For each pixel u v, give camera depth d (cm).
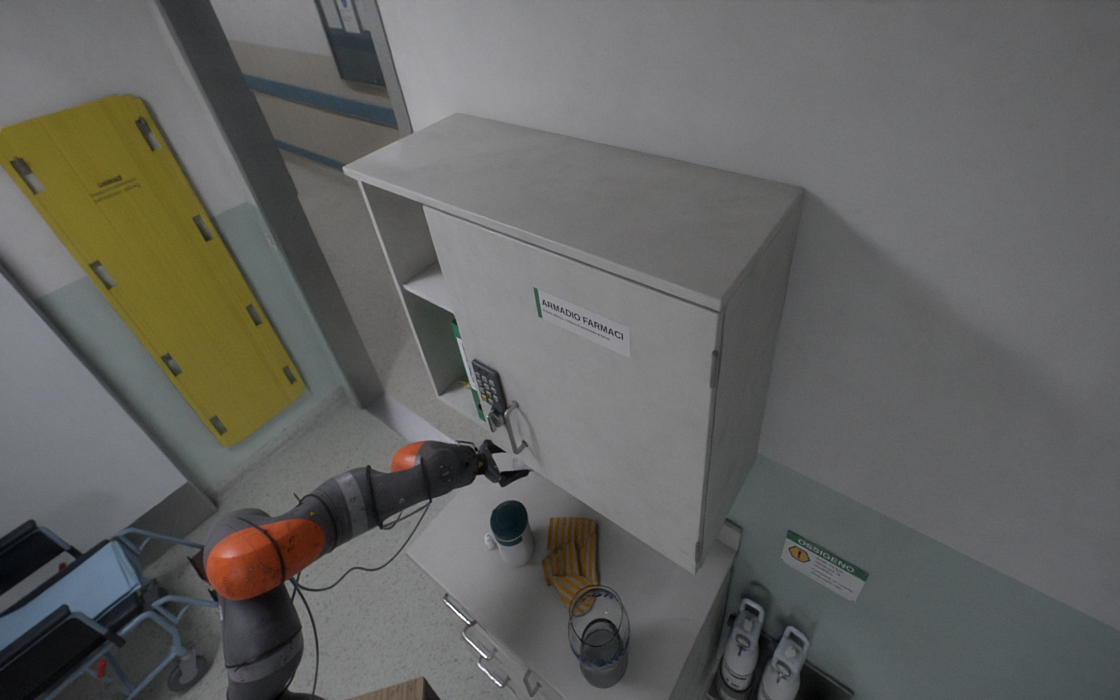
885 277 84.6
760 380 101.9
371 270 451.4
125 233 219.4
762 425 119.8
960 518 100.3
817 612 145.6
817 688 165.5
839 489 115.7
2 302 192.4
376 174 102.7
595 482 112.3
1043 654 105.3
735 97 84.0
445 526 163.9
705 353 71.4
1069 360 74.8
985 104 65.4
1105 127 60.0
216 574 93.5
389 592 243.0
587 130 105.7
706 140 91.0
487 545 155.2
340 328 299.6
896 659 135.2
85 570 204.0
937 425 92.9
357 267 456.9
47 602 196.1
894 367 92.0
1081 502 84.5
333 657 224.2
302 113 566.1
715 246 74.0
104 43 199.9
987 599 106.7
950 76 66.1
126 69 207.1
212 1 556.7
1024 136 64.8
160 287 235.2
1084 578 91.1
